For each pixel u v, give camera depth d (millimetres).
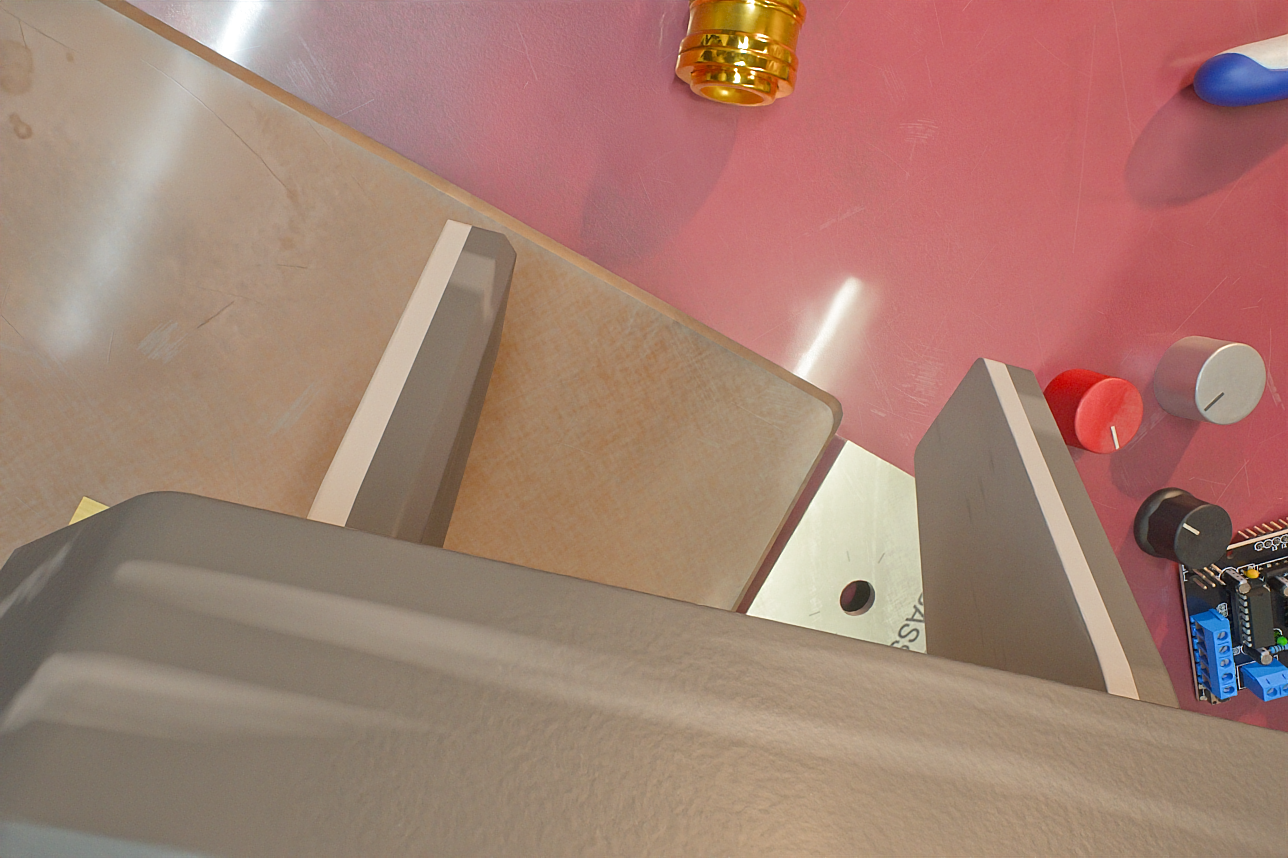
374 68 212
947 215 252
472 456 160
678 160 232
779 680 64
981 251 257
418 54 213
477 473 161
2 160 135
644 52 225
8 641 58
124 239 141
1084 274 266
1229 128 266
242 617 57
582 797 55
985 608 109
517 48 218
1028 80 249
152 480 149
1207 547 278
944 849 58
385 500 80
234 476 152
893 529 251
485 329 104
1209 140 265
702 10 208
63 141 136
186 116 139
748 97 223
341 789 52
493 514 164
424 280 105
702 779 58
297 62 208
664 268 237
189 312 145
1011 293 262
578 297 159
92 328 143
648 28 224
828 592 250
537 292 157
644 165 231
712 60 205
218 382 148
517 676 59
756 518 175
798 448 174
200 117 140
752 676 63
